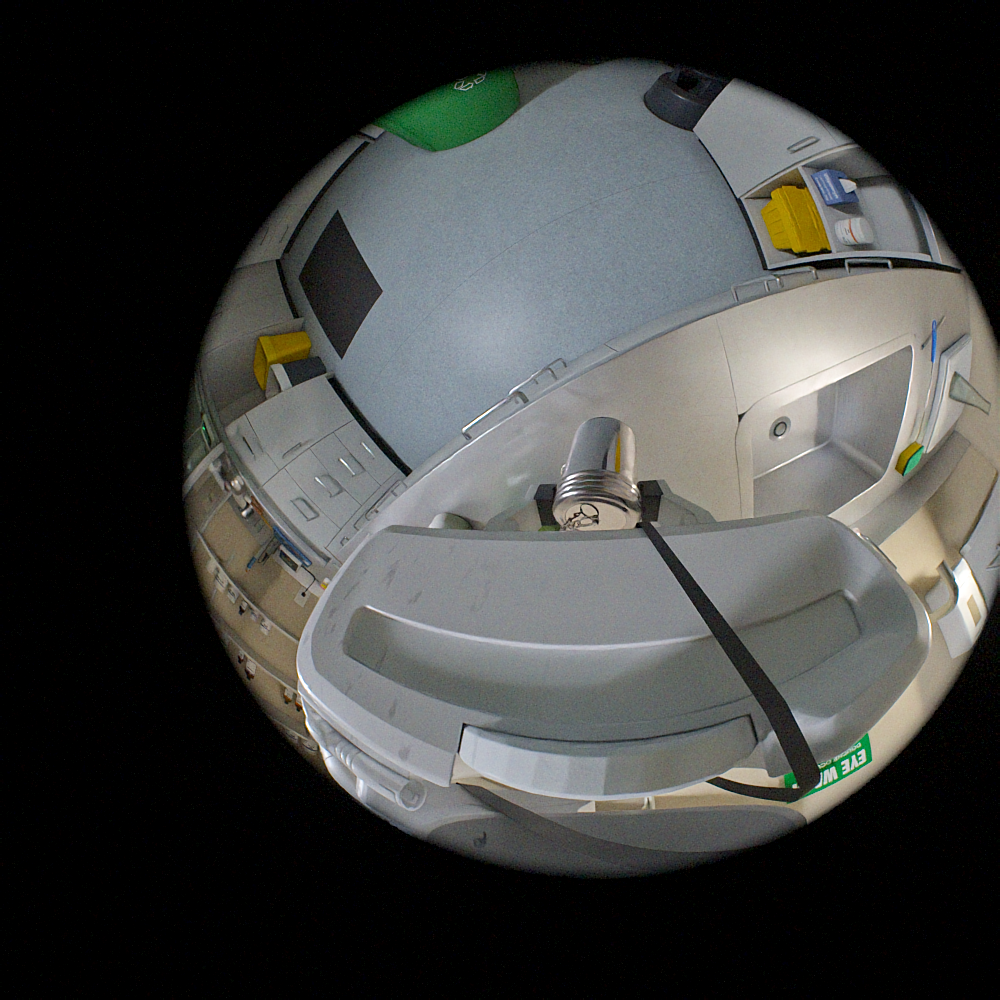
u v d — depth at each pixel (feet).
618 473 0.302
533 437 0.787
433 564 0.181
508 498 0.957
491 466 0.854
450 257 2.144
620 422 0.409
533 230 2.085
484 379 3.329
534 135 1.025
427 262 2.110
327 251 1.247
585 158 1.399
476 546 0.207
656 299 2.729
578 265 2.436
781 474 1.671
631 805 0.494
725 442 0.820
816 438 1.563
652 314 2.859
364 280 1.944
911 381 0.559
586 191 1.763
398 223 1.549
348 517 2.547
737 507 1.049
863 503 1.170
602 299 2.732
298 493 1.770
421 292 2.373
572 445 0.394
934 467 0.860
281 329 1.394
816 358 0.601
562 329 2.966
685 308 2.193
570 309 2.802
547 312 2.808
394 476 3.741
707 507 1.034
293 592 1.712
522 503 0.324
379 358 2.851
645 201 1.854
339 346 2.486
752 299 0.531
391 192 1.091
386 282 2.119
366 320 2.398
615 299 2.735
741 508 1.051
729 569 0.171
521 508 0.311
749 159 0.781
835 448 1.485
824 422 1.466
